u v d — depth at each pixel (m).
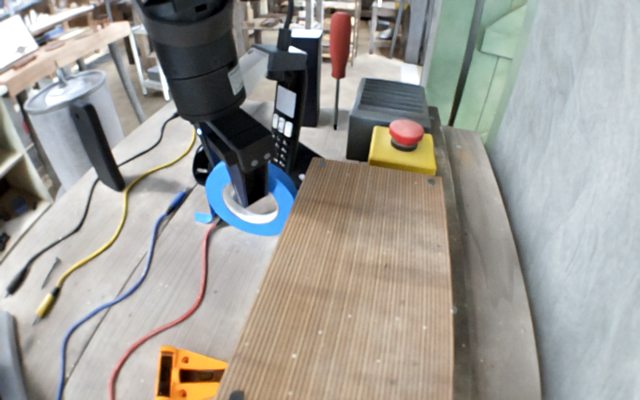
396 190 0.278
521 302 0.275
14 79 1.004
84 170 0.950
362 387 0.150
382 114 0.412
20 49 1.243
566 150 0.286
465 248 0.333
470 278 0.301
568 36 0.279
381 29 4.120
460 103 1.475
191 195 0.389
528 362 0.225
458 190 0.411
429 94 1.486
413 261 0.218
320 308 0.189
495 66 1.312
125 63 3.572
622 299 0.164
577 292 0.226
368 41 4.185
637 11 0.153
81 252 0.305
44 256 0.293
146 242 0.326
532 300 0.303
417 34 3.224
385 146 0.351
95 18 4.739
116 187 0.375
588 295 0.209
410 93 0.466
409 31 3.224
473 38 1.352
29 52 1.291
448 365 0.158
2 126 1.090
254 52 0.243
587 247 0.226
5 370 0.166
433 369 0.157
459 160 0.467
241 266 0.310
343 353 0.166
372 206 0.261
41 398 0.171
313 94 0.483
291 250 0.224
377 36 3.682
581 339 0.199
